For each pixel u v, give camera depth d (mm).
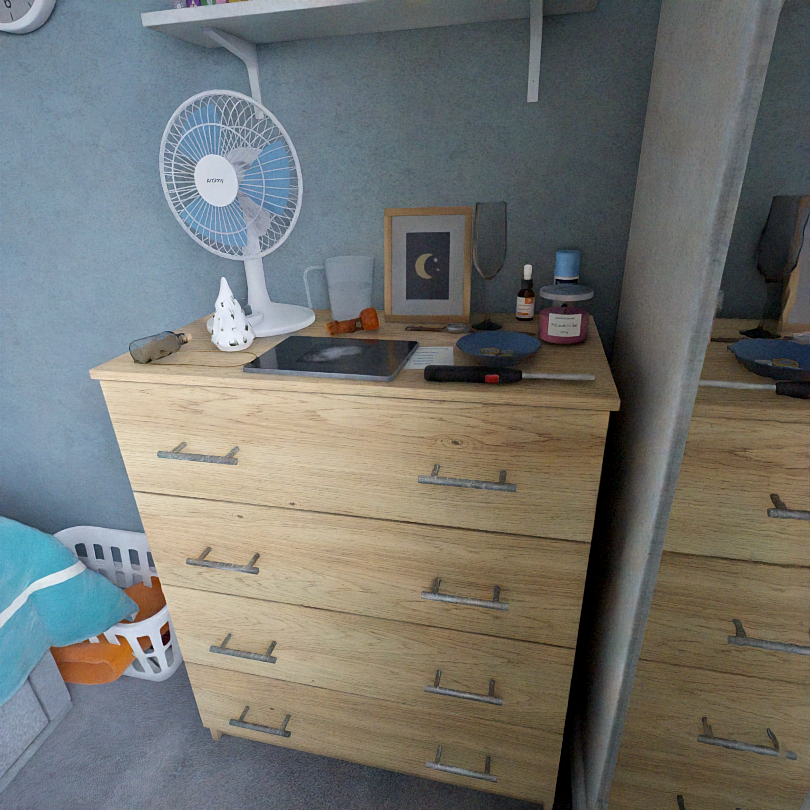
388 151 1012
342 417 778
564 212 988
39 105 1131
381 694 1025
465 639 912
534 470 743
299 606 974
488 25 894
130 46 1039
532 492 759
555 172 963
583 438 706
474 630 898
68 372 1427
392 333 968
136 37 1029
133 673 1412
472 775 998
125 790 1168
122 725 1307
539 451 729
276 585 962
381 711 1047
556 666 890
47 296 1337
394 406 751
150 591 1625
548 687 915
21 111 1146
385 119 990
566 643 864
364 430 779
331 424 788
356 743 1111
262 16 811
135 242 1217
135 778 1191
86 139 1139
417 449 772
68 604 1147
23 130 1163
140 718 1322
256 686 1106
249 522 911
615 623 861
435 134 982
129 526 1633
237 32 899
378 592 912
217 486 893
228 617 1032
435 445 762
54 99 1118
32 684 1180
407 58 941
